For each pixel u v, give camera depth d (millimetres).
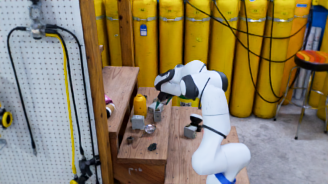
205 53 2941
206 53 2953
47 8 1285
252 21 2742
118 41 2902
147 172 1834
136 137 1930
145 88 2537
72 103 1491
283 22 2728
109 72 2385
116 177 1867
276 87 3031
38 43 1359
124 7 2283
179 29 2845
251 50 2863
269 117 3184
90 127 1521
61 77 1429
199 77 1323
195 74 1342
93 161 1595
